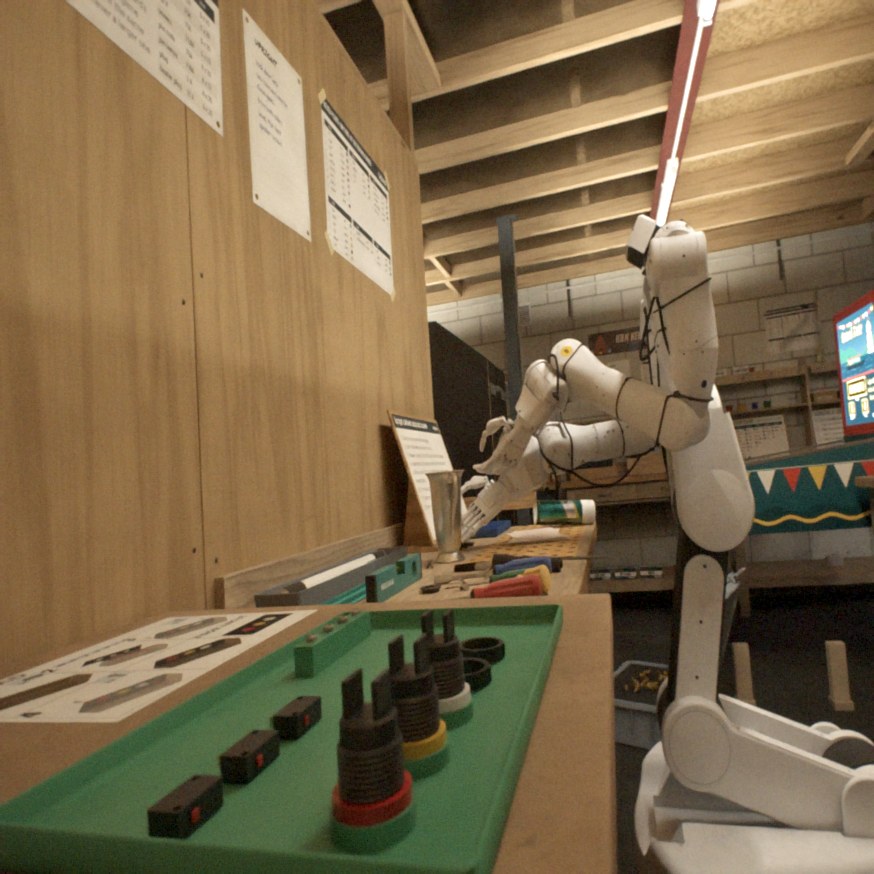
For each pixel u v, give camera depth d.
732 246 4.875
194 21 0.922
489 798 0.240
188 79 0.897
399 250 1.813
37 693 0.458
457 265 4.934
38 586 0.606
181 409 0.830
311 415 1.194
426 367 1.998
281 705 0.370
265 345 1.049
